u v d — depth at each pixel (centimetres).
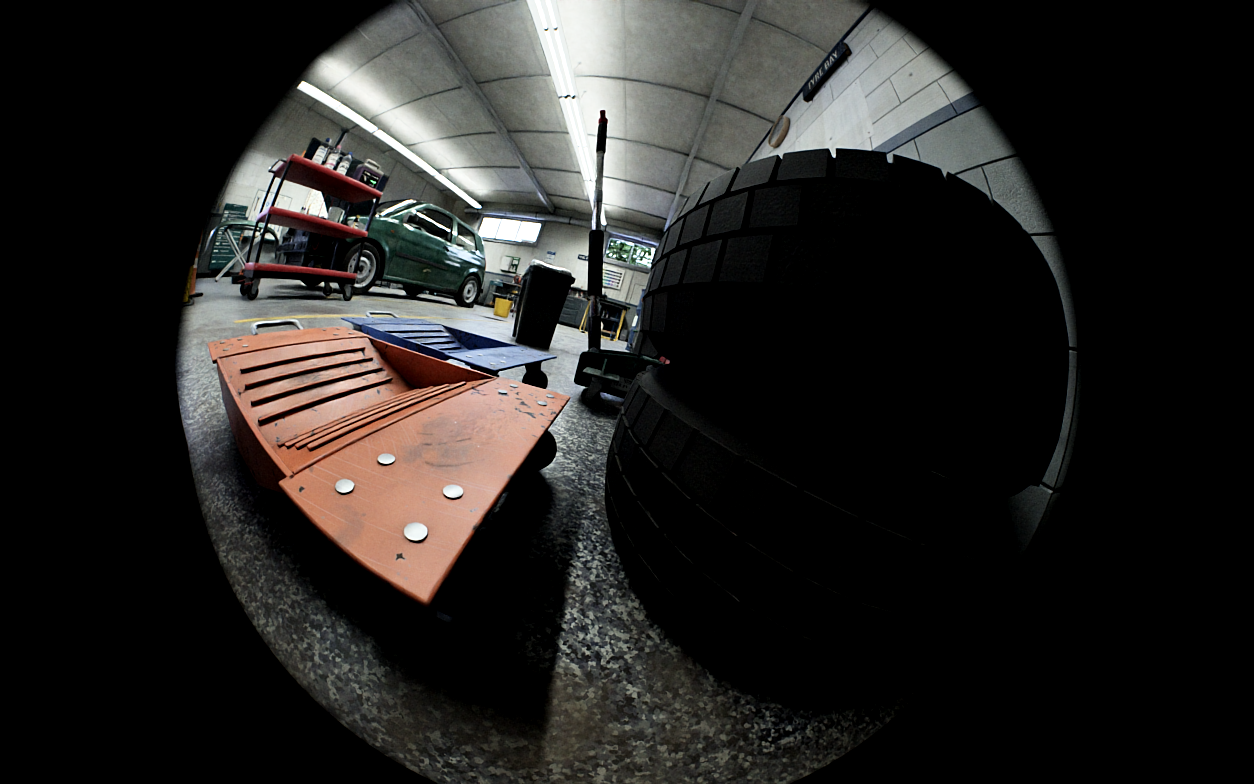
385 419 15.0
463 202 709.7
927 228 5.1
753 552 10.3
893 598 5.3
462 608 8.9
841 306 9.0
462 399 22.3
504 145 384.6
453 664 7.4
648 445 18.7
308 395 14.9
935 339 5.6
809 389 11.0
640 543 16.6
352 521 6.1
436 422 16.6
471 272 387.9
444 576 6.5
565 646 11.8
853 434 10.6
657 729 6.3
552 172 500.9
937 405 6.0
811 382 10.7
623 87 215.7
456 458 13.7
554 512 25.9
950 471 6.4
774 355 11.2
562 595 16.1
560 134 341.9
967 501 5.6
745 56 116.0
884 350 7.3
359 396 22.0
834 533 8.2
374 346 30.4
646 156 386.6
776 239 11.0
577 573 18.8
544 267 135.2
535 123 313.3
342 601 6.2
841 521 8.1
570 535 23.2
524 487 28.3
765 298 11.3
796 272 9.9
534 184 533.4
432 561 6.8
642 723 6.8
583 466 37.5
